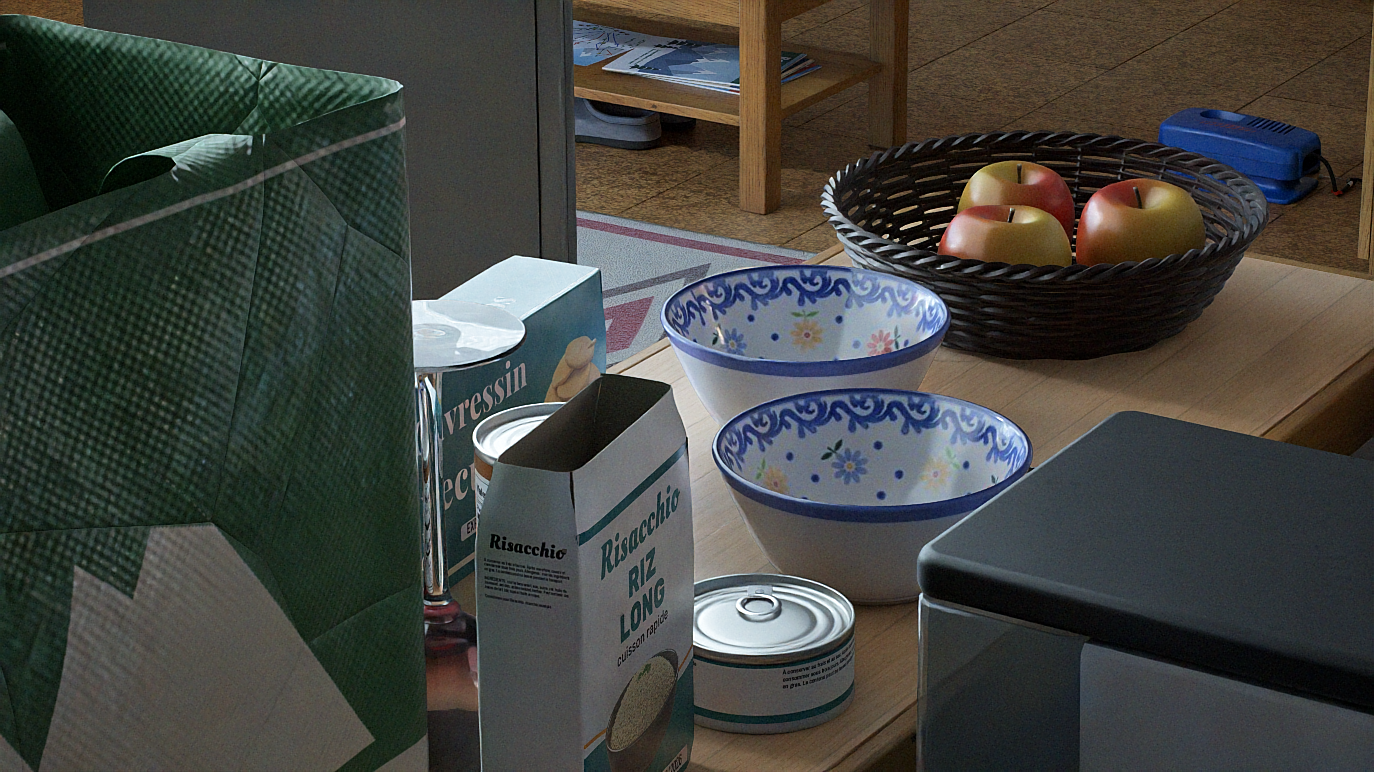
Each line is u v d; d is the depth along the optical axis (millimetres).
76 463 1170
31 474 1156
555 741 1392
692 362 1804
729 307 1890
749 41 5591
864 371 1776
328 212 1257
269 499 1240
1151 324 1932
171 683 1207
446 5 2859
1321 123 6131
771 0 5565
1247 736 1355
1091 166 2101
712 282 1886
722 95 5783
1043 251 1938
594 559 1372
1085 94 6301
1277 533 1427
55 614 1155
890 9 5916
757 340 1895
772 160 5664
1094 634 1378
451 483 1654
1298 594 1372
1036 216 1965
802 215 5682
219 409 1213
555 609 1371
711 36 6113
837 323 1898
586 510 1363
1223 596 1371
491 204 2921
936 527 1610
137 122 1360
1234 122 5797
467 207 2921
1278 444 1515
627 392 1455
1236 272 2081
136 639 1185
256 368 1227
